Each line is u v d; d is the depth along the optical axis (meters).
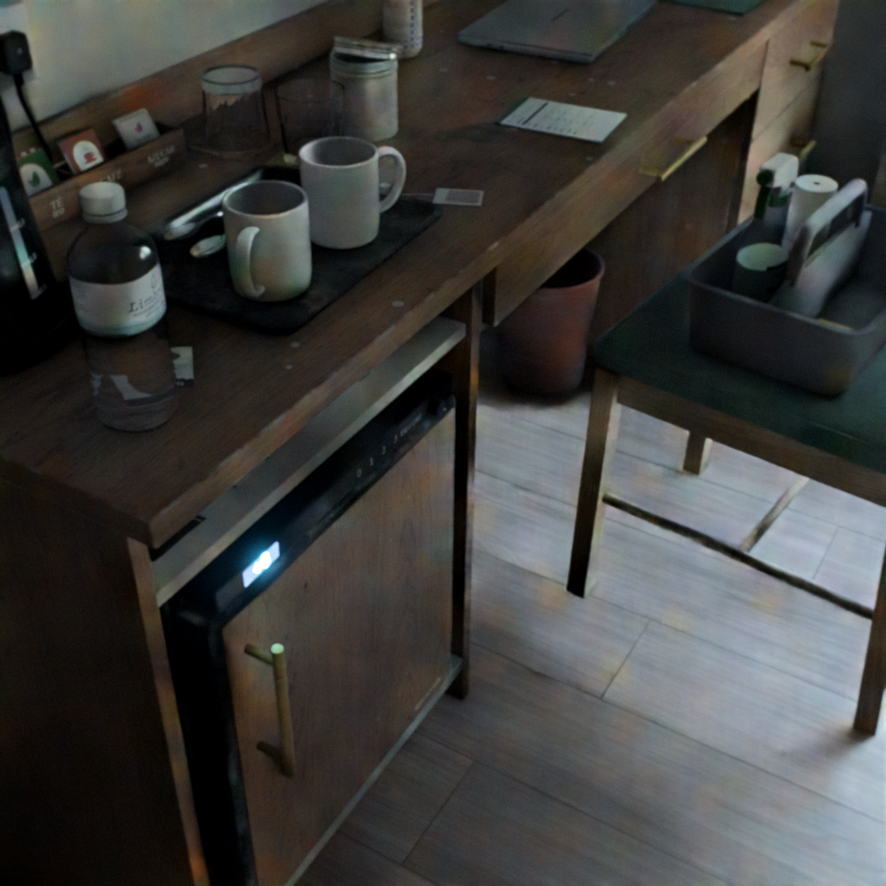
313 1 1.724
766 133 2.165
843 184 2.912
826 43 2.227
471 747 1.662
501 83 1.667
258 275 1.121
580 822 1.563
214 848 1.295
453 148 1.474
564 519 2.070
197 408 1.005
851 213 1.663
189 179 1.390
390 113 1.479
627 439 2.266
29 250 1.033
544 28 1.820
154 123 1.414
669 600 1.907
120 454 0.951
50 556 0.999
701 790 1.607
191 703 1.160
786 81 2.174
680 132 1.737
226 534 1.056
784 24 1.988
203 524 1.064
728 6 1.957
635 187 1.640
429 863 1.511
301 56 1.710
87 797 1.221
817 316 1.678
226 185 1.329
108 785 1.178
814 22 2.218
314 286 1.173
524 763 1.640
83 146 1.327
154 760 1.095
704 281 1.609
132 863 1.248
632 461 2.209
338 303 1.154
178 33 1.504
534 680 1.765
